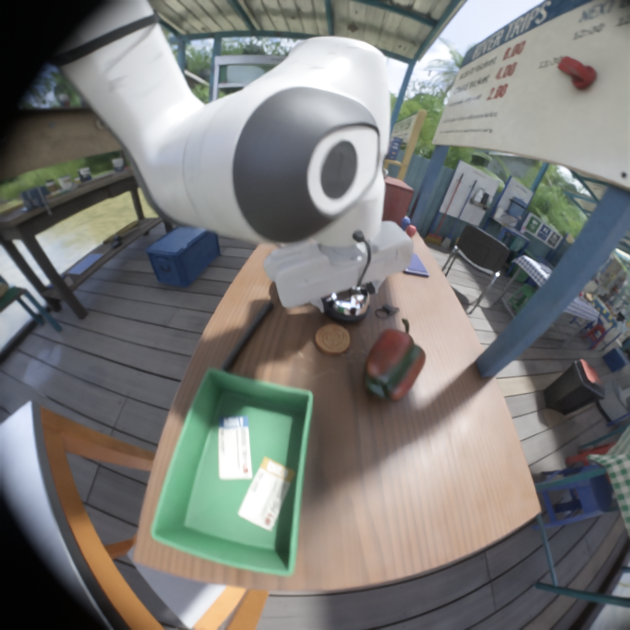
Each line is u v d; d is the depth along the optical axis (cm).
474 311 210.0
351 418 23.6
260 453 17.1
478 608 33.4
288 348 28.1
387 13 77.2
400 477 19.4
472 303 220.9
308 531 13.0
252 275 36.6
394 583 44.7
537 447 107.1
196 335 104.0
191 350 96.2
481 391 31.5
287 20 86.1
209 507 11.1
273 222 8.1
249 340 26.9
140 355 78.4
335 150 7.6
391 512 16.2
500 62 22.1
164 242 109.7
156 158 6.4
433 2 56.1
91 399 47.7
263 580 8.1
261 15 71.7
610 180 11.5
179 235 120.6
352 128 7.5
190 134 5.3
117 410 53.7
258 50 607.4
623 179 10.0
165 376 79.2
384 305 39.8
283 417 20.9
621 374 239.9
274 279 23.6
